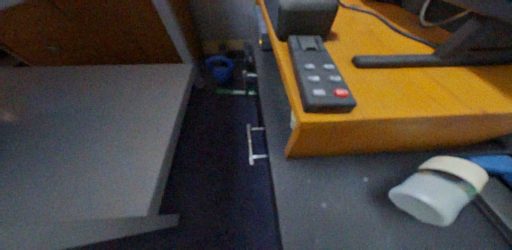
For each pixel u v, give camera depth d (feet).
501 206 0.723
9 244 0.630
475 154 0.845
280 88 1.241
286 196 0.751
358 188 0.780
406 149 0.875
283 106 1.120
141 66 2.835
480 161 0.765
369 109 0.536
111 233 1.067
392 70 0.684
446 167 0.682
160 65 2.866
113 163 1.703
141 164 1.701
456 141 0.806
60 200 1.471
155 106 2.234
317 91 0.495
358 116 0.516
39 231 0.719
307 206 0.726
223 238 1.911
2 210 1.413
